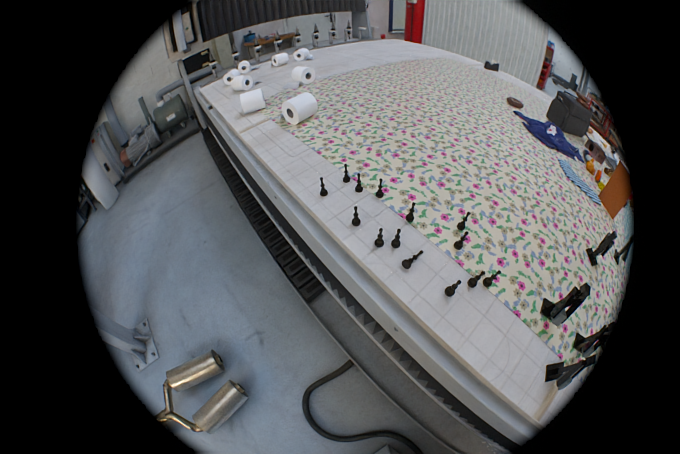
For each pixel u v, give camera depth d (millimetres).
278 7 1295
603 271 305
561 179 491
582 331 242
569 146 618
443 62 1189
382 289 357
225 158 1563
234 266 1224
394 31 3725
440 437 587
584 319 255
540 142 610
